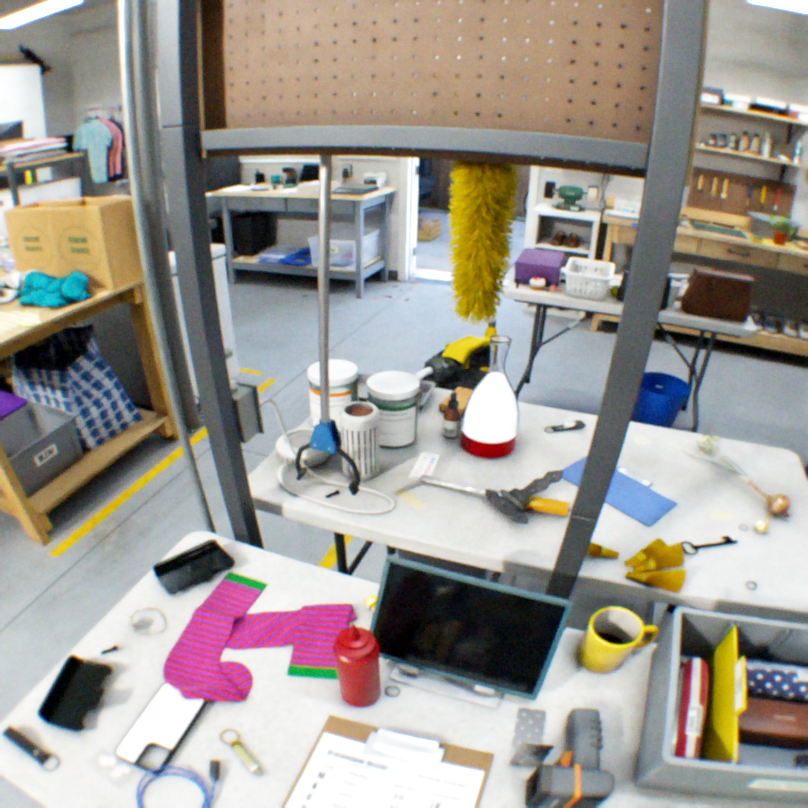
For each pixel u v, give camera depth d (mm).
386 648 756
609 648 706
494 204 676
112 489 2165
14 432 2012
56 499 1860
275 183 4086
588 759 584
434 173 7757
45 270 2038
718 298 2130
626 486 1170
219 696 684
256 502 1131
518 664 697
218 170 4326
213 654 766
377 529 1052
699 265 3844
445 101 595
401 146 608
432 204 8025
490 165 653
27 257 2029
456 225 701
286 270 4402
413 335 3681
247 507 1048
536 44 527
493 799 570
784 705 616
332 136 626
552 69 537
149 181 1942
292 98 648
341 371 1299
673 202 522
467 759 625
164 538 1931
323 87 628
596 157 546
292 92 643
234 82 656
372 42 579
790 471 1213
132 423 2344
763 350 3676
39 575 1692
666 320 2201
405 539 1038
